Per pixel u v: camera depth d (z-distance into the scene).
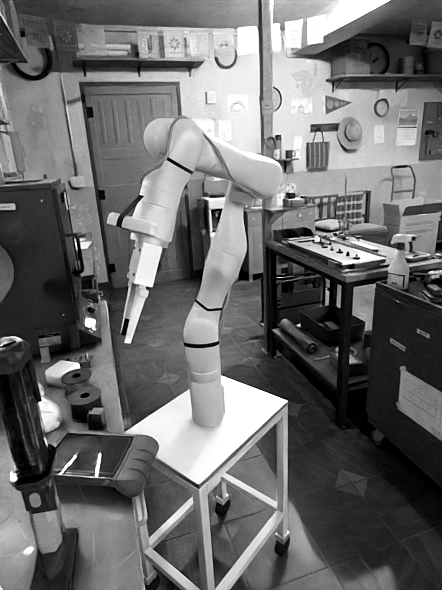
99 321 1.359
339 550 1.413
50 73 3.733
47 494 0.490
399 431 1.661
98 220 4.240
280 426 1.233
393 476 1.718
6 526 0.622
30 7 3.242
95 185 4.130
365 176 5.050
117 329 3.413
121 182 4.214
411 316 1.500
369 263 1.834
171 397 2.386
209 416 1.109
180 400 1.251
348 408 2.189
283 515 1.340
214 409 1.108
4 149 2.801
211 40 4.063
